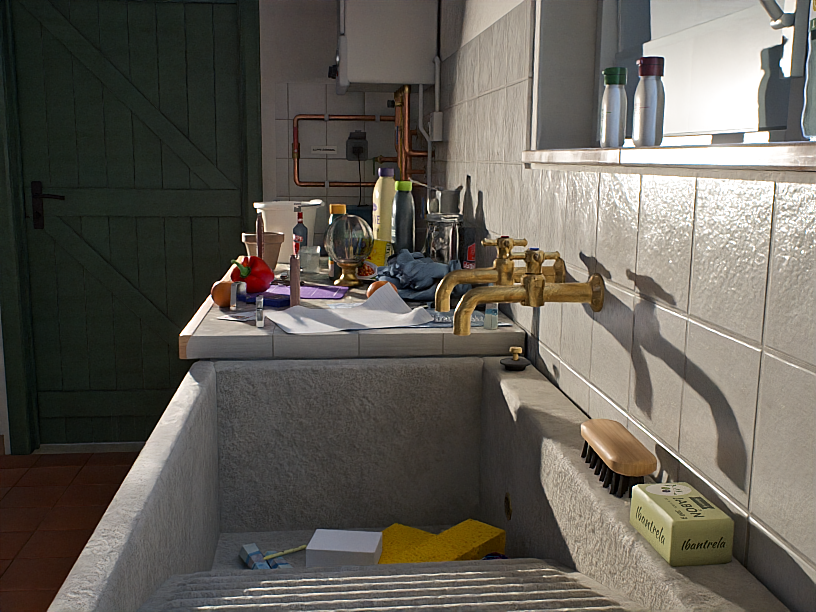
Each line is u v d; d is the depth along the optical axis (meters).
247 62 3.333
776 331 0.713
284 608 0.776
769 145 0.690
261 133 3.386
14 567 2.547
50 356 3.550
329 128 3.414
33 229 3.456
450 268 1.861
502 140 1.746
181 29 3.389
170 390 3.614
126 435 3.642
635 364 1.028
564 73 1.500
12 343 3.416
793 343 0.687
